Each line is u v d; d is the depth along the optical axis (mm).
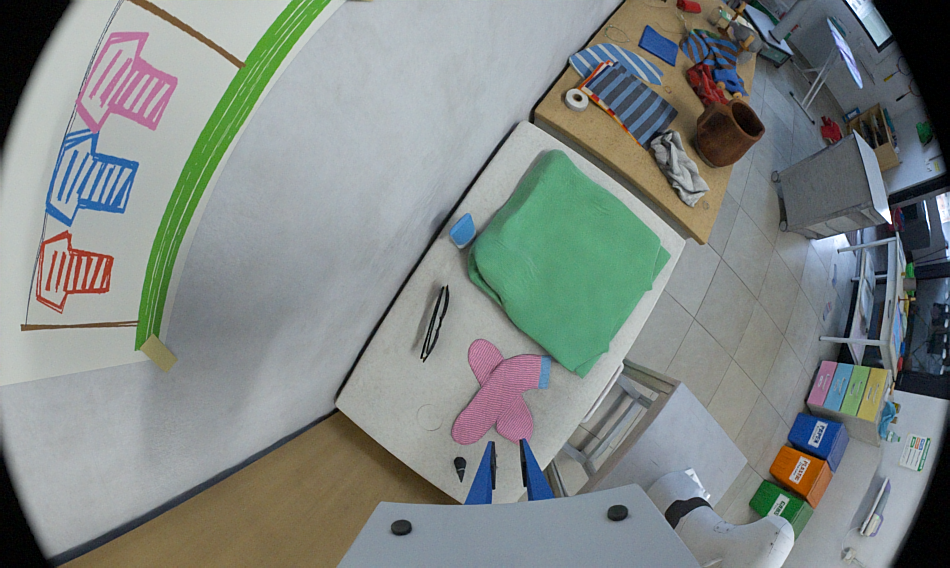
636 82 604
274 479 380
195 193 133
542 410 577
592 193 540
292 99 163
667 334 1403
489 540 66
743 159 1359
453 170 506
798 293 1294
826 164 776
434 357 599
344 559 57
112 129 55
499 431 571
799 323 1288
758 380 1324
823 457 835
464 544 65
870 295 847
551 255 564
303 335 376
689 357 1385
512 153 595
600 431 1423
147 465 158
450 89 329
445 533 70
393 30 191
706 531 354
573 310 562
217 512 249
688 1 538
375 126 264
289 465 431
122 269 98
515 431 570
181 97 87
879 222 518
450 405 594
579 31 546
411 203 447
